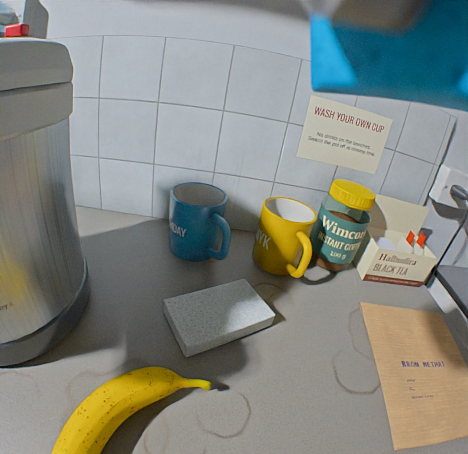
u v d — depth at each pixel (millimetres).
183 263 374
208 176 430
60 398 174
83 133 389
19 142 135
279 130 393
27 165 148
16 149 135
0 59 99
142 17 314
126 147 403
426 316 335
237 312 285
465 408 192
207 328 259
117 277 323
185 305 280
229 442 177
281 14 315
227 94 366
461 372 240
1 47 97
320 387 233
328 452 172
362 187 390
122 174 426
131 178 430
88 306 272
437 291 446
